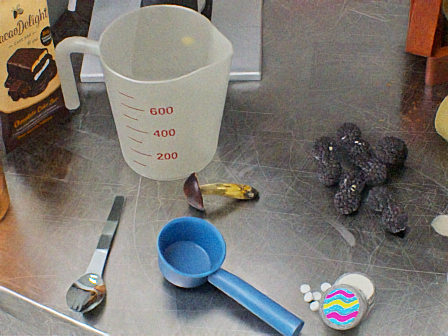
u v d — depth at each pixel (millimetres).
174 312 946
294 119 1093
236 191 1015
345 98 1109
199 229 968
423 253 974
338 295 905
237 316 940
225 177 1047
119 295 961
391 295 946
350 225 1000
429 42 1081
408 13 1193
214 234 961
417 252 975
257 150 1068
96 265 977
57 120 1105
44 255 995
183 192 1037
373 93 1112
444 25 1122
